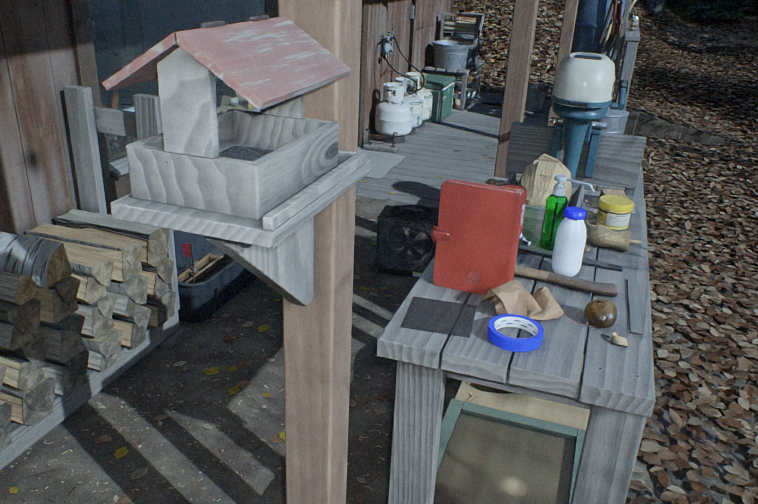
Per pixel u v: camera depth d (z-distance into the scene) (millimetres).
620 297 1382
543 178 1753
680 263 3726
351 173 872
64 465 1993
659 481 2091
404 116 5434
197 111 679
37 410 1954
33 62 2258
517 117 2966
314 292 1054
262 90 660
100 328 2169
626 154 2449
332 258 1021
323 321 1070
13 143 2240
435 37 7109
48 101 2347
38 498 1872
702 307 3245
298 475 1218
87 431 2136
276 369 2499
